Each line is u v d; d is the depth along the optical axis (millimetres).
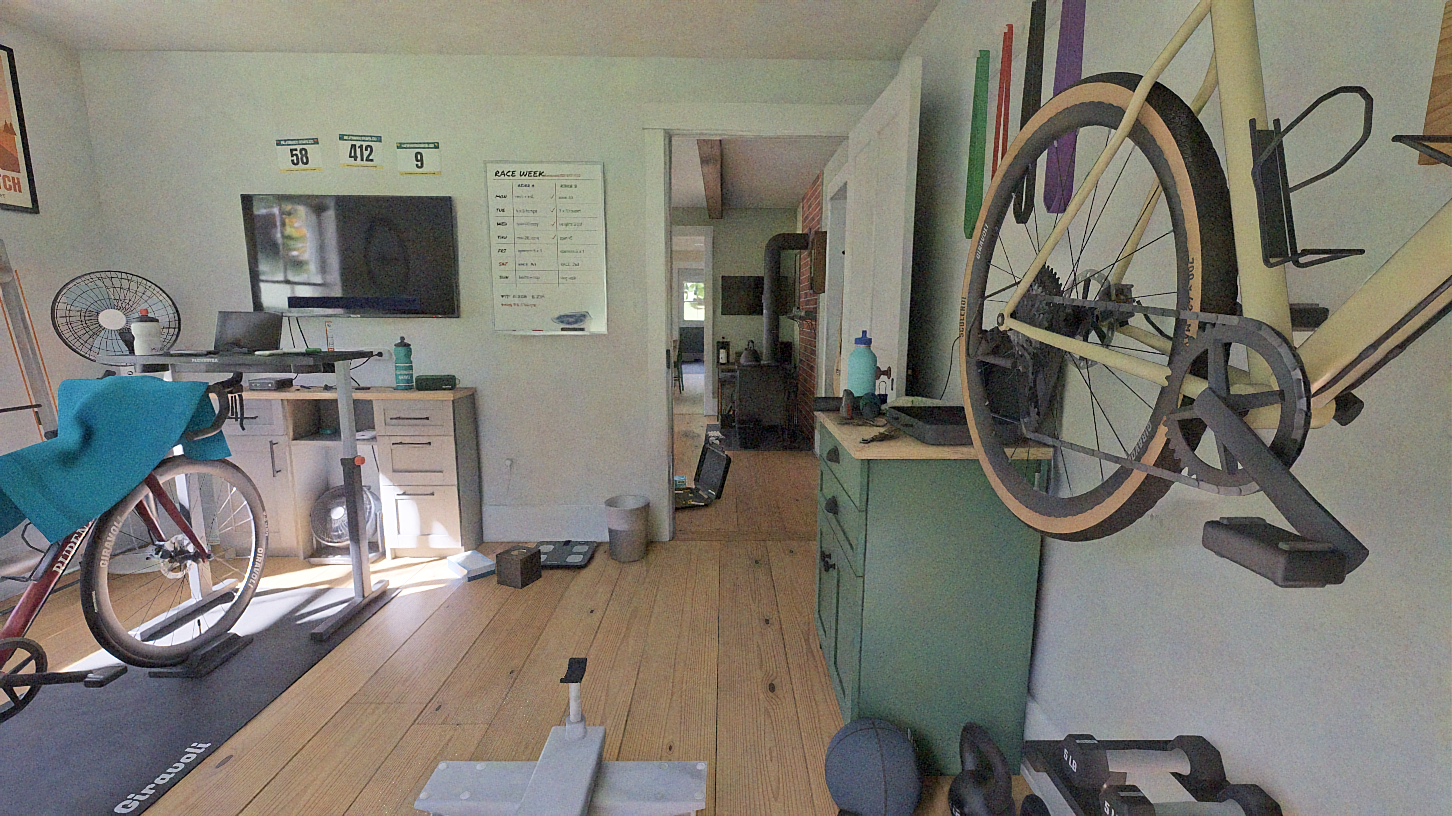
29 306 2593
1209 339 604
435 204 2844
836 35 2588
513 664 2052
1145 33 1173
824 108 2843
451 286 2903
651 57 2821
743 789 1519
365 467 3103
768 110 2841
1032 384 962
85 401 1671
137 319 2102
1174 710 1089
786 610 2439
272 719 1767
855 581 1489
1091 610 1336
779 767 1594
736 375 5670
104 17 2474
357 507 2361
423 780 1541
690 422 6640
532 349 3022
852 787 1341
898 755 1358
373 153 2868
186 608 2331
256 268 2878
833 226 4596
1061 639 1454
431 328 2999
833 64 2836
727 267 6897
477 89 2832
